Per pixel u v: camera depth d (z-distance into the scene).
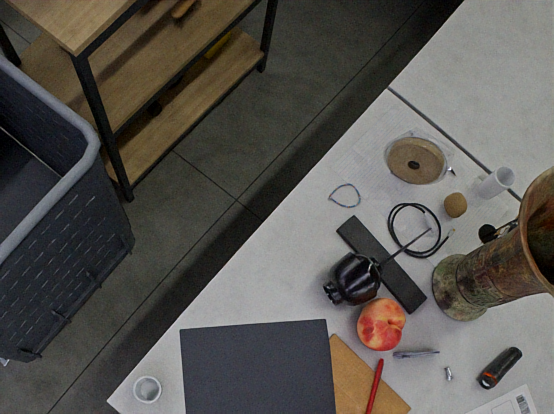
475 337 0.773
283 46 1.726
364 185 0.790
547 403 0.767
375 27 1.746
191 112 1.562
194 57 1.241
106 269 1.350
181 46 1.222
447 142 0.804
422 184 0.794
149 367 0.753
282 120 1.695
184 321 0.761
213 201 1.659
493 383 0.734
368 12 1.752
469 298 0.700
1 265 0.861
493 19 0.830
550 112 0.816
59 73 1.205
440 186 0.795
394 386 0.762
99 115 1.089
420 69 0.816
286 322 0.765
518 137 0.810
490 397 0.765
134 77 1.209
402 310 0.708
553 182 0.507
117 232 1.236
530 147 0.809
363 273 0.680
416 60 0.817
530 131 0.812
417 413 0.759
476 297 0.683
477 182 0.798
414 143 0.683
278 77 1.712
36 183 1.427
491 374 0.737
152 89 1.207
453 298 0.741
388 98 0.808
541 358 0.774
